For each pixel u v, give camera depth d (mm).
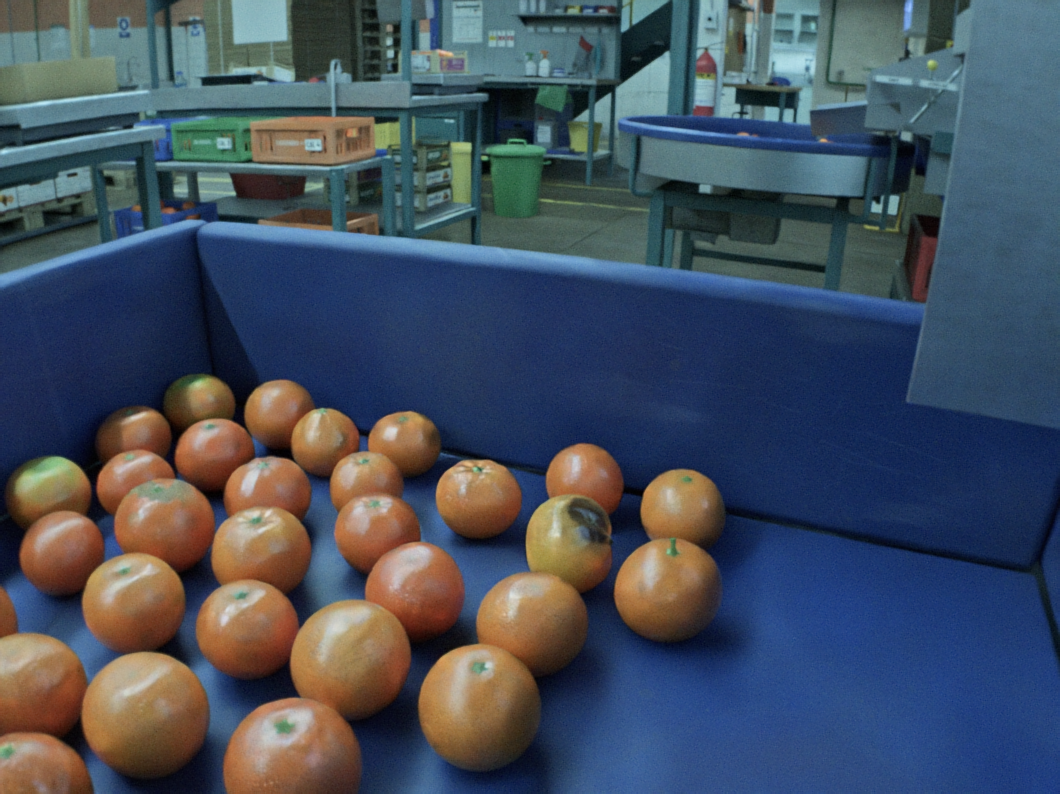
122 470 507
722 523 502
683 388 548
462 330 597
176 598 406
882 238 4774
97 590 387
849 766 352
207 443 547
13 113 1538
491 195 5687
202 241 664
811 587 486
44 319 538
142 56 9278
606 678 411
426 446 586
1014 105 239
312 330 653
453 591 424
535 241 4266
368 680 352
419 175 3616
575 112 8723
